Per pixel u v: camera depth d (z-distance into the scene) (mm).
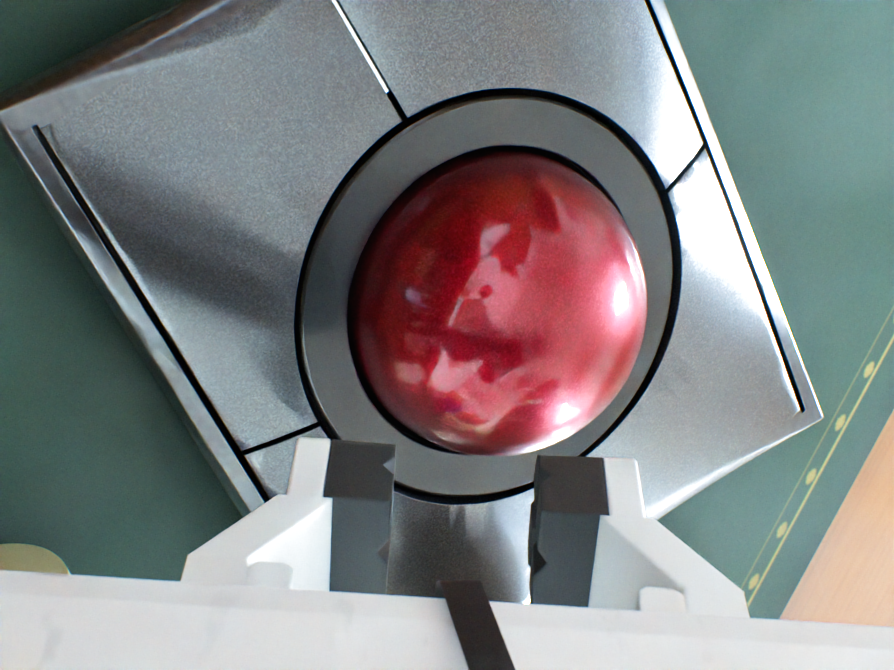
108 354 296
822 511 380
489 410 269
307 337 275
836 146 349
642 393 308
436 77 272
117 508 306
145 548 311
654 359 308
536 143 282
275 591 188
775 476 371
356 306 276
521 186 269
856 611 396
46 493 299
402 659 178
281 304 272
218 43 262
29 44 273
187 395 279
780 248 351
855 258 361
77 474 301
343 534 223
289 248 269
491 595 316
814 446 373
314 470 225
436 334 265
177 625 180
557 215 267
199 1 263
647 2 292
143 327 272
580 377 269
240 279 270
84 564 307
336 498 220
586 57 282
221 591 187
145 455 305
